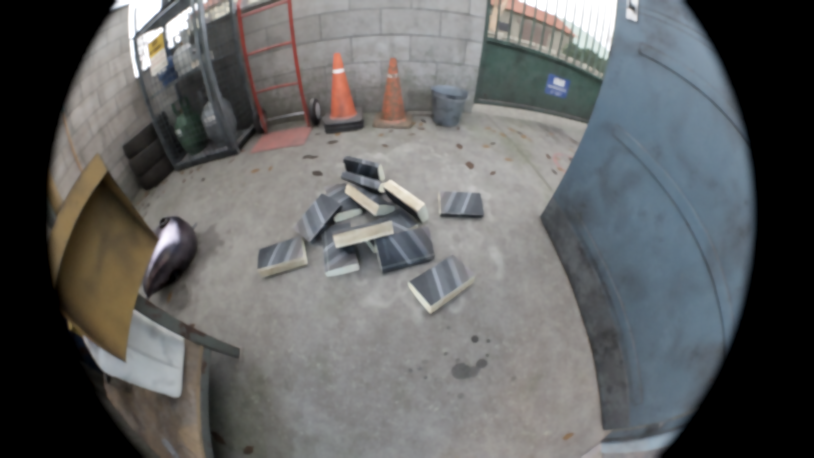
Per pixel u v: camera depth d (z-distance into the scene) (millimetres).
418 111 1591
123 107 592
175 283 566
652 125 256
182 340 288
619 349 329
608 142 434
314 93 1394
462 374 471
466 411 396
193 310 513
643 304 291
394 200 842
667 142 218
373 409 406
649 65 191
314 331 545
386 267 666
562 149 1338
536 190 985
